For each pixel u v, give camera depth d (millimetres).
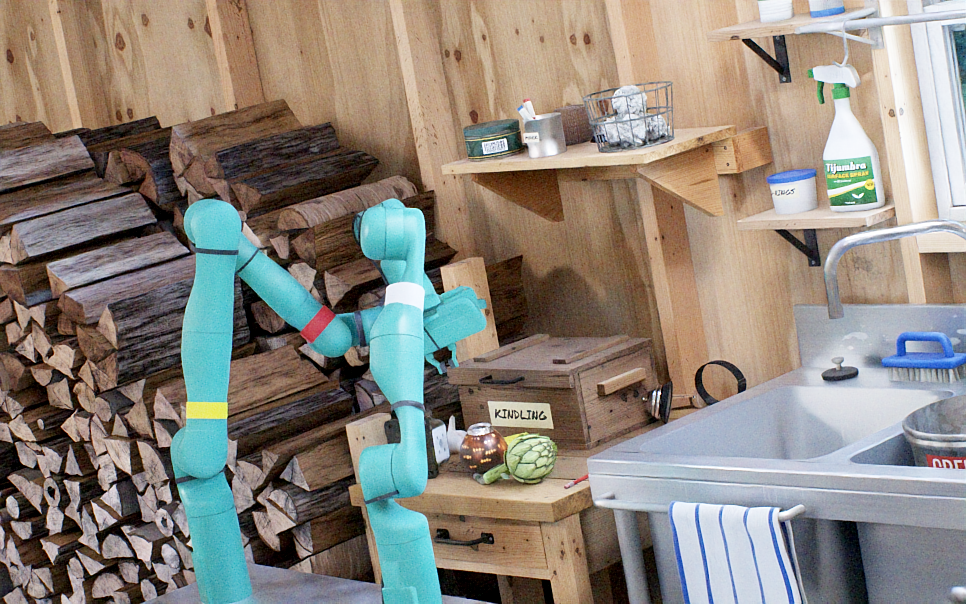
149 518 5301
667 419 4897
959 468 3998
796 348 4960
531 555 4572
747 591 4110
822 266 4864
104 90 6361
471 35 5387
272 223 5384
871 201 4598
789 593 4055
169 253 5428
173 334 5254
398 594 4223
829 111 4761
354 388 5299
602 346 4877
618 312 5279
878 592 4064
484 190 5475
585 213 5277
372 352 4267
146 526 5307
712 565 4159
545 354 4943
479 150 4962
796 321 4794
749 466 4137
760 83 4862
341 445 4957
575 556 4505
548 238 5372
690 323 5090
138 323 5201
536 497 4511
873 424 4551
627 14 4963
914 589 4010
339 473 4928
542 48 5248
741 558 4103
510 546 4606
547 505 4464
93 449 5331
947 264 4646
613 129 4738
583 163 4743
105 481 5366
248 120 5596
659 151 4659
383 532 4207
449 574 5176
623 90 4741
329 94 5758
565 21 5184
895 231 4370
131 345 5200
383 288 5246
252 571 4869
